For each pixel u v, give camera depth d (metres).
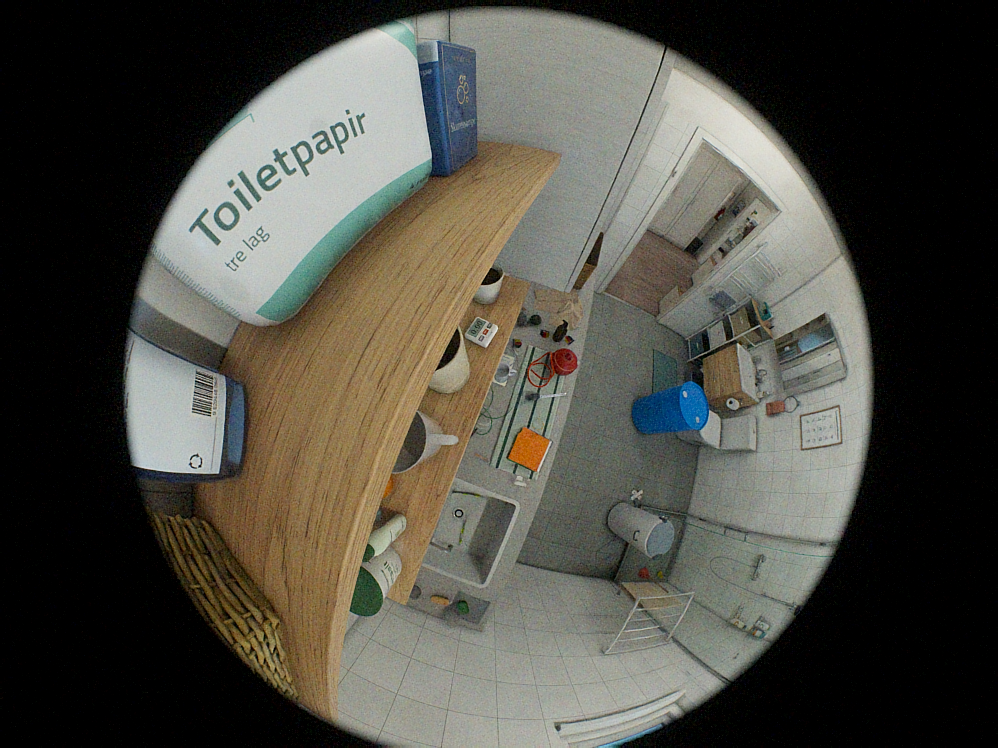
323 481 0.075
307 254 0.074
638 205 1.187
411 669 0.317
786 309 0.828
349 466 0.078
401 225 0.127
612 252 1.758
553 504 1.657
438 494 0.375
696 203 1.972
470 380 0.446
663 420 1.467
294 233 0.060
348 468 0.078
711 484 1.450
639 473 1.745
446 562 0.823
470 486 0.880
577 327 1.138
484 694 0.272
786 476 0.632
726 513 1.113
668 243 3.013
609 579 1.403
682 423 1.287
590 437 1.844
